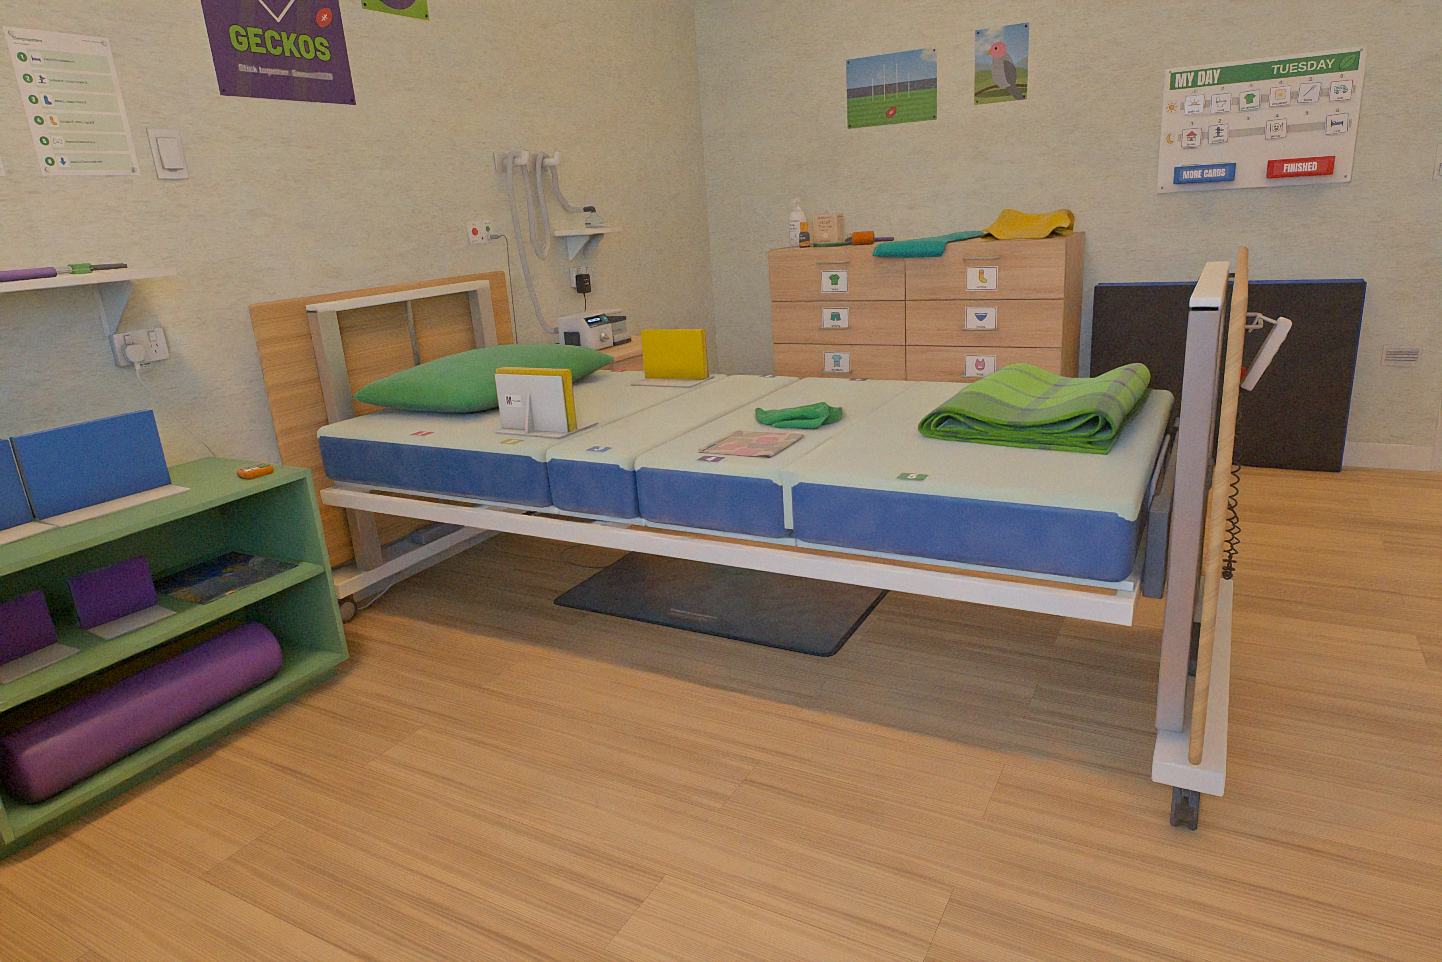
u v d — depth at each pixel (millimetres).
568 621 2541
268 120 2409
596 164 3634
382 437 2251
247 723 2117
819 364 3847
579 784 1811
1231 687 1997
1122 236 3571
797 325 3845
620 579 2784
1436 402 3236
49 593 2018
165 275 2019
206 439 2335
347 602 2617
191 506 1896
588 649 2370
